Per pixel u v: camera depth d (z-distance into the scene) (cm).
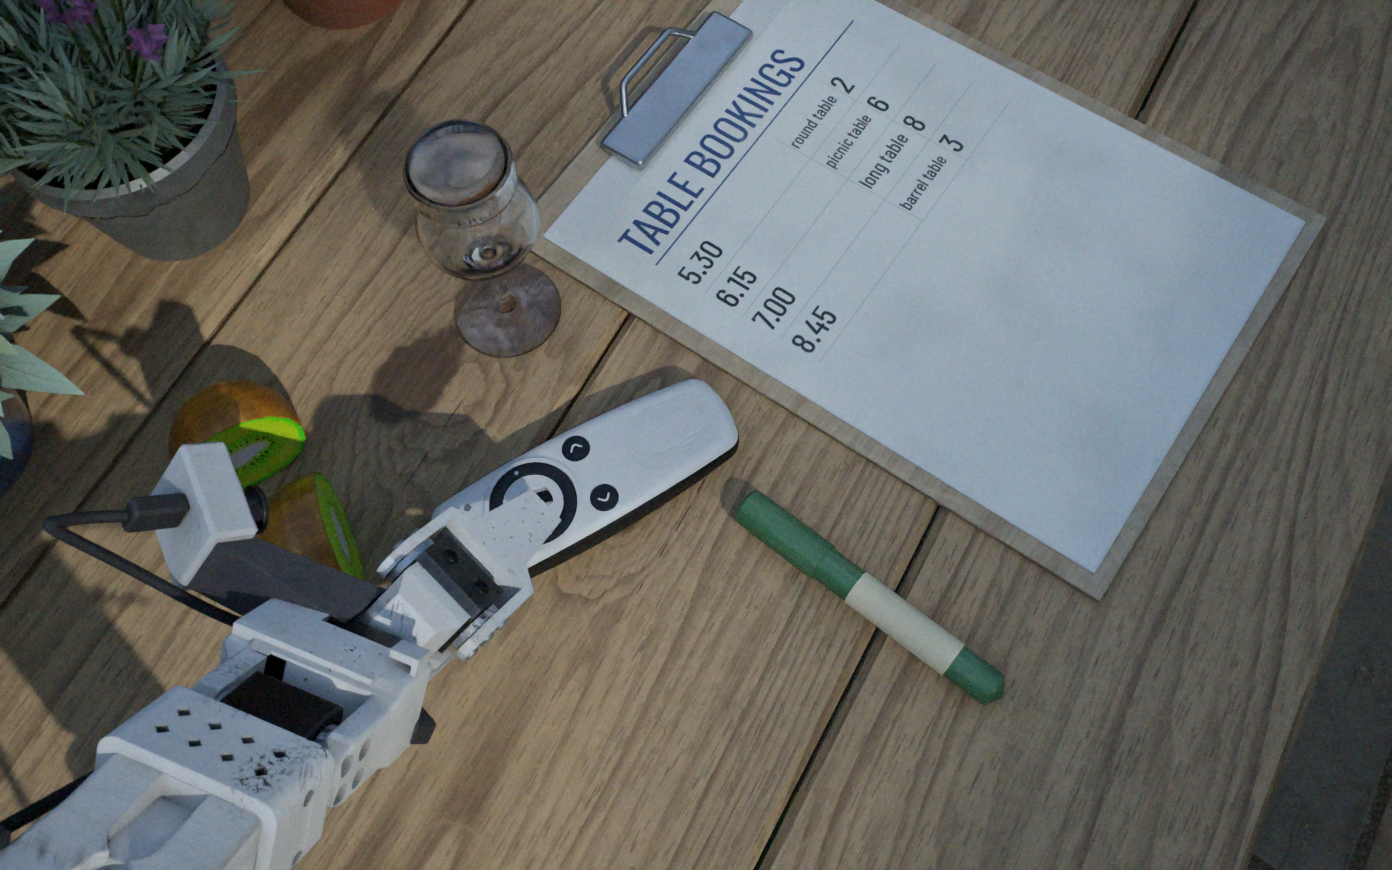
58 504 58.7
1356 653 134.2
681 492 57.2
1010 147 64.2
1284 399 58.9
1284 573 55.7
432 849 52.3
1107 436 58.0
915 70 66.2
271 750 35.0
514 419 59.7
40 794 53.6
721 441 56.9
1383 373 59.3
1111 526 56.3
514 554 47.6
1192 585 55.6
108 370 61.3
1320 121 64.8
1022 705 53.8
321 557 52.0
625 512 55.7
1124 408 58.5
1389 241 62.0
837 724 54.0
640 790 52.9
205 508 41.3
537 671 55.0
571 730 54.0
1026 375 59.3
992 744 53.3
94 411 60.4
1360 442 58.0
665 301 61.3
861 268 61.7
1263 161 64.0
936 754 53.2
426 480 58.6
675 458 56.5
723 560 56.7
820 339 60.3
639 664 55.0
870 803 52.5
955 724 53.6
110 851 31.9
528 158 65.3
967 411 58.6
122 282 63.2
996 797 52.4
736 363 60.1
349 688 39.6
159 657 55.7
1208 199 62.7
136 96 50.6
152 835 32.7
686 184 63.9
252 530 41.9
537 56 67.9
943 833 51.9
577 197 63.8
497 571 46.8
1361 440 58.0
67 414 60.4
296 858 35.5
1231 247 61.6
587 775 53.2
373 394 60.4
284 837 33.9
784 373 59.6
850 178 63.7
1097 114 65.0
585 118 66.2
